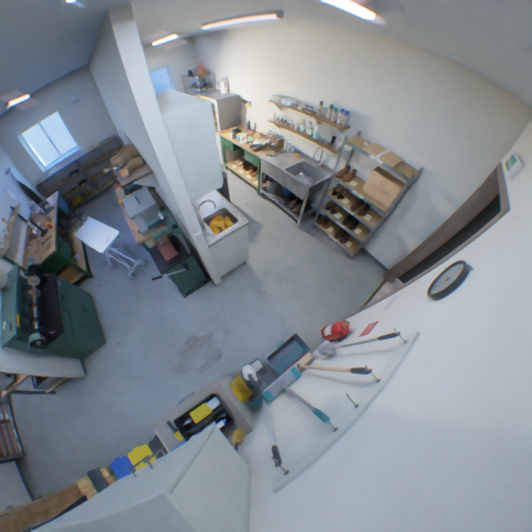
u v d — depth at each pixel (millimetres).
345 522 180
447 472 140
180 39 2488
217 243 1953
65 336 1564
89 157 3235
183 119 879
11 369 956
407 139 1472
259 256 2864
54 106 2019
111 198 3711
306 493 325
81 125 2657
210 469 417
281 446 670
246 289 2596
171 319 2386
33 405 1597
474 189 1163
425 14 225
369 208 2350
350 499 232
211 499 304
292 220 3231
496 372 205
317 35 1337
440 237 1642
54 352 1564
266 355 1977
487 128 781
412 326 728
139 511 196
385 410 434
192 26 1257
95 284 2642
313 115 2023
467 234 1423
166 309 2455
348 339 1442
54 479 1087
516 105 453
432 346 491
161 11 510
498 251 443
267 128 2999
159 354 2158
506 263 366
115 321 2354
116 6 274
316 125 2122
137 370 2046
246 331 2310
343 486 280
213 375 2050
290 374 1574
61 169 2775
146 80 600
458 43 309
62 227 2990
